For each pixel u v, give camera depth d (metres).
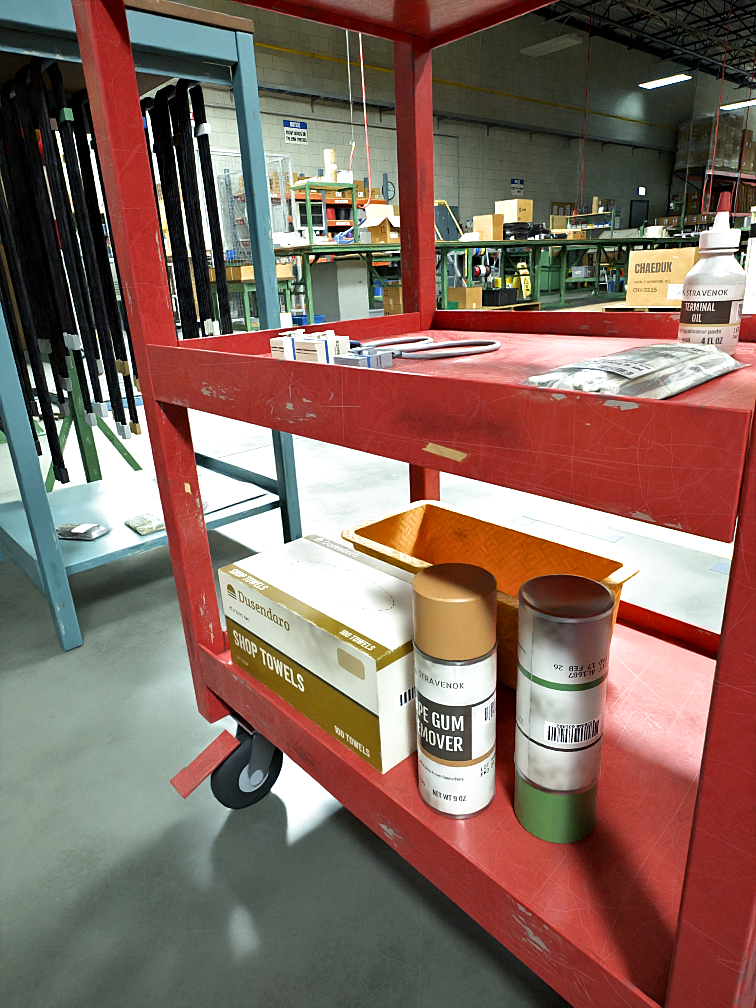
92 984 0.630
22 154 1.297
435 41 0.775
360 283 6.750
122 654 1.188
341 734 0.607
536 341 0.696
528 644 0.452
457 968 0.626
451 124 13.602
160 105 1.285
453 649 0.469
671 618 0.748
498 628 0.658
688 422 0.260
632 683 0.676
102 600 1.395
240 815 0.818
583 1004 0.406
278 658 0.662
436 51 12.912
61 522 1.433
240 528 1.751
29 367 5.581
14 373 1.045
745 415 0.244
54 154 1.090
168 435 0.669
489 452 0.342
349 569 0.695
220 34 1.146
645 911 0.441
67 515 1.475
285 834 0.787
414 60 0.772
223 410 0.549
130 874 0.745
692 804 0.524
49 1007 0.612
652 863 0.475
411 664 0.565
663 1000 0.388
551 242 8.241
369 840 0.772
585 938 0.426
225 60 1.164
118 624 1.293
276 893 0.712
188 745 0.946
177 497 0.691
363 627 0.580
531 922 0.423
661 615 0.756
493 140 14.541
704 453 0.259
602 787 0.546
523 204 8.021
